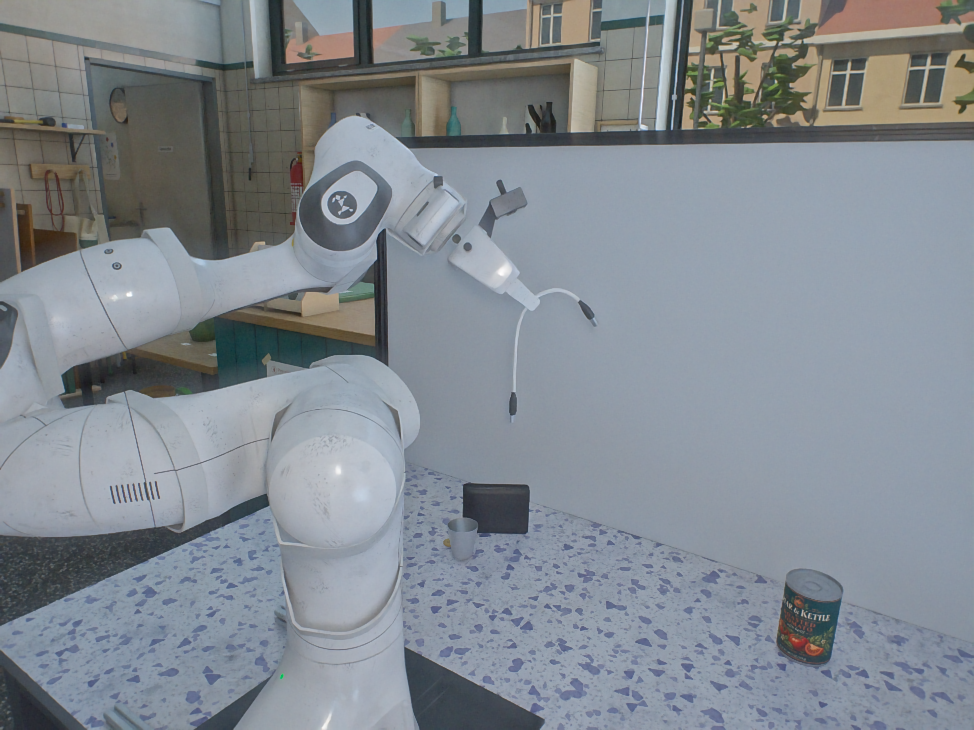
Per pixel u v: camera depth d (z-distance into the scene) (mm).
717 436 1050
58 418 545
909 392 889
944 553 904
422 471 1410
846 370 927
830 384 942
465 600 976
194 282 703
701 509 1090
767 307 969
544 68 3604
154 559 1063
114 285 651
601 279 1108
